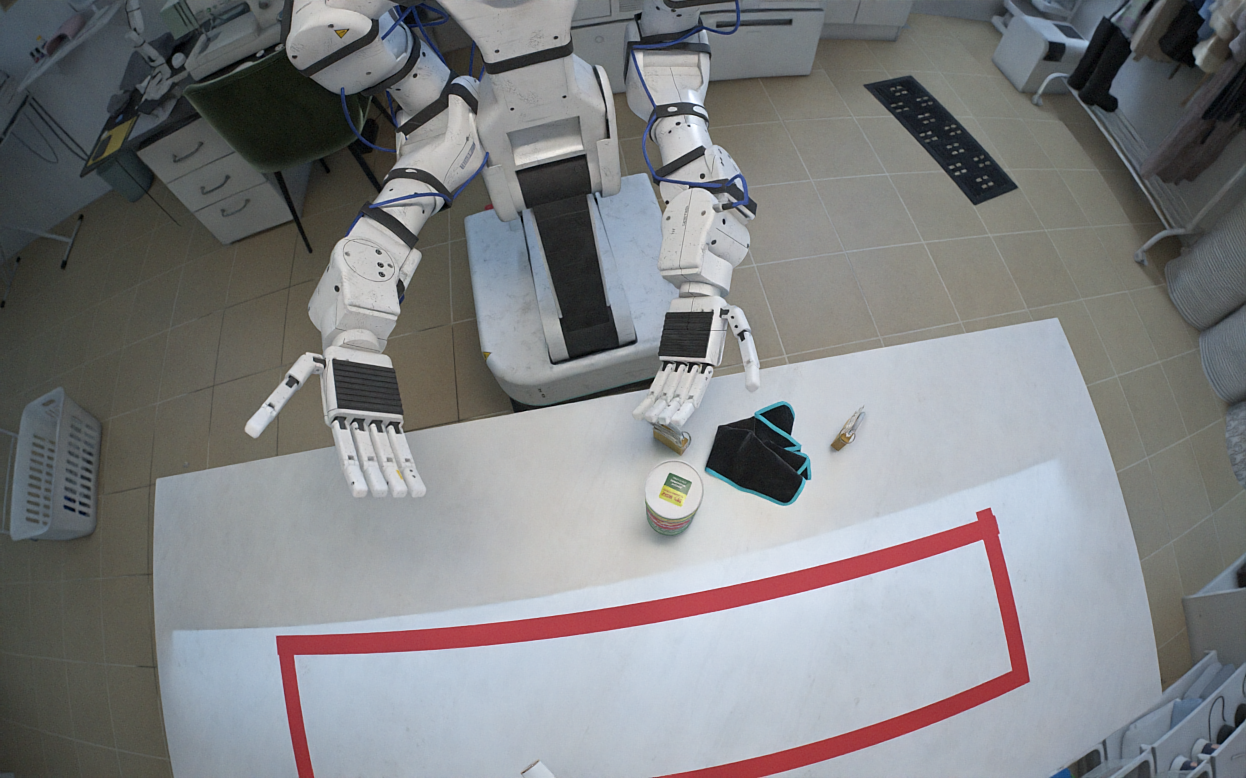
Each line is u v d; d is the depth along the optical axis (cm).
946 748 62.8
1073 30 192.7
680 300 68.5
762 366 161.6
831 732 64.9
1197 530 137.5
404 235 62.6
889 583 72.3
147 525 142.0
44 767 99.7
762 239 178.2
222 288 176.3
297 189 184.3
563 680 68.2
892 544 74.3
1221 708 82.2
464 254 177.3
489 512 76.6
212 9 105.5
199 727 61.9
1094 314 169.4
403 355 164.0
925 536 74.5
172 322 171.6
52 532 120.2
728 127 198.0
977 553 73.2
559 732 65.6
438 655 69.1
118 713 115.8
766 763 63.7
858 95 207.7
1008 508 75.5
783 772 63.1
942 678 66.8
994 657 67.3
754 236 178.6
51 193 183.3
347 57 49.5
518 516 76.4
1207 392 157.3
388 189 63.5
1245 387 143.1
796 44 192.6
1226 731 77.0
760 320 167.1
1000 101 212.6
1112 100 182.5
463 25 51.7
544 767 62.3
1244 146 131.6
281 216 179.2
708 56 75.5
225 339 167.8
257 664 67.0
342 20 43.7
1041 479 77.0
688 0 59.3
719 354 66.3
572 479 78.4
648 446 80.0
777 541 74.9
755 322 166.9
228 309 172.5
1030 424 80.5
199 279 178.6
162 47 128.0
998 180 190.9
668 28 70.1
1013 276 174.5
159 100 115.1
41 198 181.3
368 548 74.4
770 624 70.8
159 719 117.6
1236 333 141.8
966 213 184.5
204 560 72.6
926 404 82.0
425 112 68.0
